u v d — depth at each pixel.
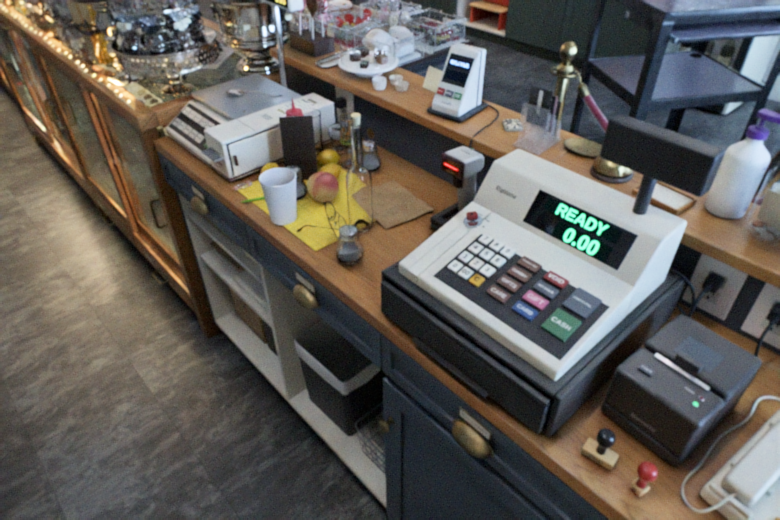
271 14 1.819
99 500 1.792
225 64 4.865
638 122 0.905
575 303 0.917
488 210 1.107
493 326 0.925
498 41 5.181
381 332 1.136
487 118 1.429
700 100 2.575
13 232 2.947
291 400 1.944
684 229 1.046
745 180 1.012
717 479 0.817
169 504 1.779
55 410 2.065
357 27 3.765
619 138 0.919
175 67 1.671
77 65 2.049
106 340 2.336
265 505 1.773
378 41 3.436
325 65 1.718
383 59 1.632
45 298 2.543
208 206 1.647
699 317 1.117
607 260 0.956
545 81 4.478
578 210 0.998
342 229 1.219
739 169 1.006
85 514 1.757
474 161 1.221
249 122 1.547
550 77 4.543
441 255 1.052
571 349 0.870
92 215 3.063
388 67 1.623
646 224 0.941
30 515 1.757
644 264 0.920
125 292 2.568
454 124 1.404
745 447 0.842
